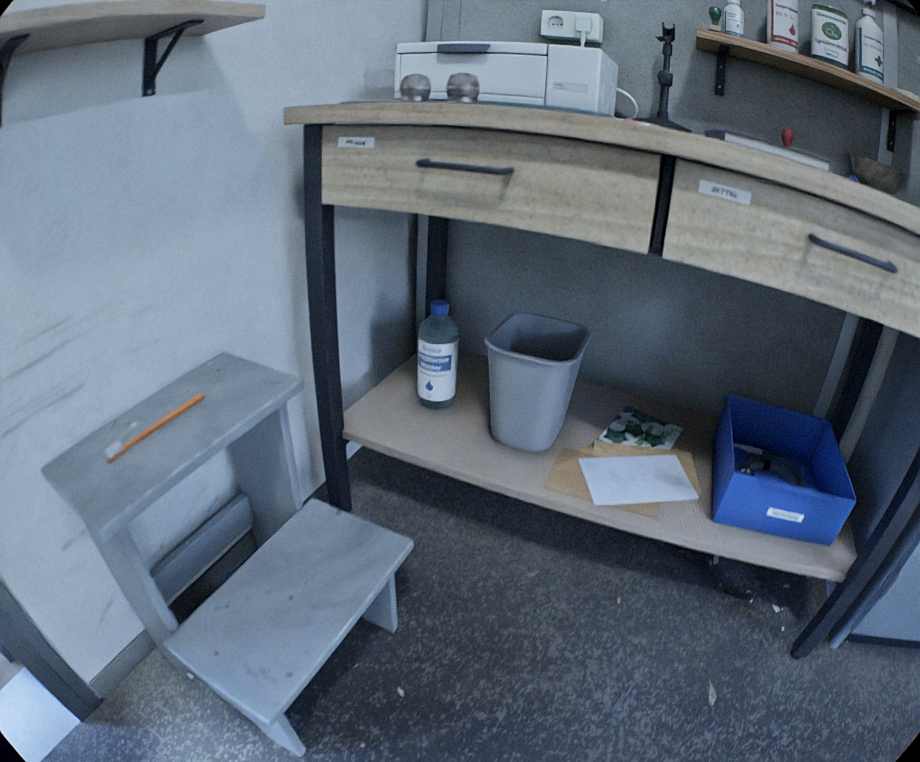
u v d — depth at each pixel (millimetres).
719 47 782
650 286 1182
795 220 539
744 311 1100
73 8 296
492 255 1323
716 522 877
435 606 994
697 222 602
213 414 675
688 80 929
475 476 986
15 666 621
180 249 727
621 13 915
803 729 653
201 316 809
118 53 483
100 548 598
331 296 938
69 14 296
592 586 1049
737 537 839
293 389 757
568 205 668
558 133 604
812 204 519
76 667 602
